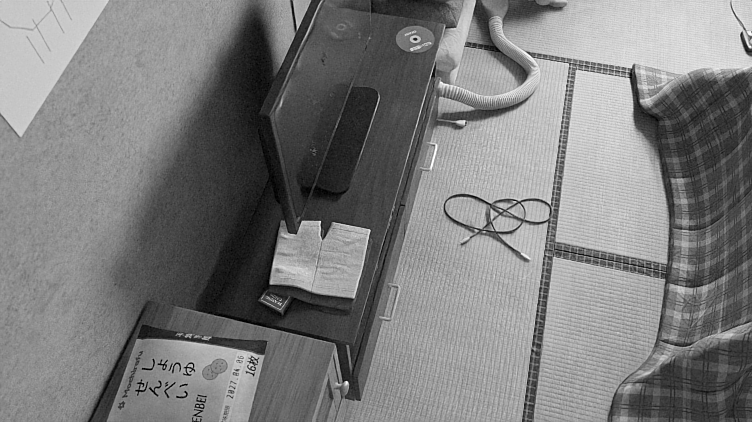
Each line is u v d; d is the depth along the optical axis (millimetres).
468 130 2473
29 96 887
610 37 2737
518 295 2098
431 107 2207
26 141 901
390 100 1915
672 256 2145
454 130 2474
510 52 2642
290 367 1250
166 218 1352
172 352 1225
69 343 1098
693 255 2136
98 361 1201
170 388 1186
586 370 1961
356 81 1958
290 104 1350
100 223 1118
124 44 1083
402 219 1988
